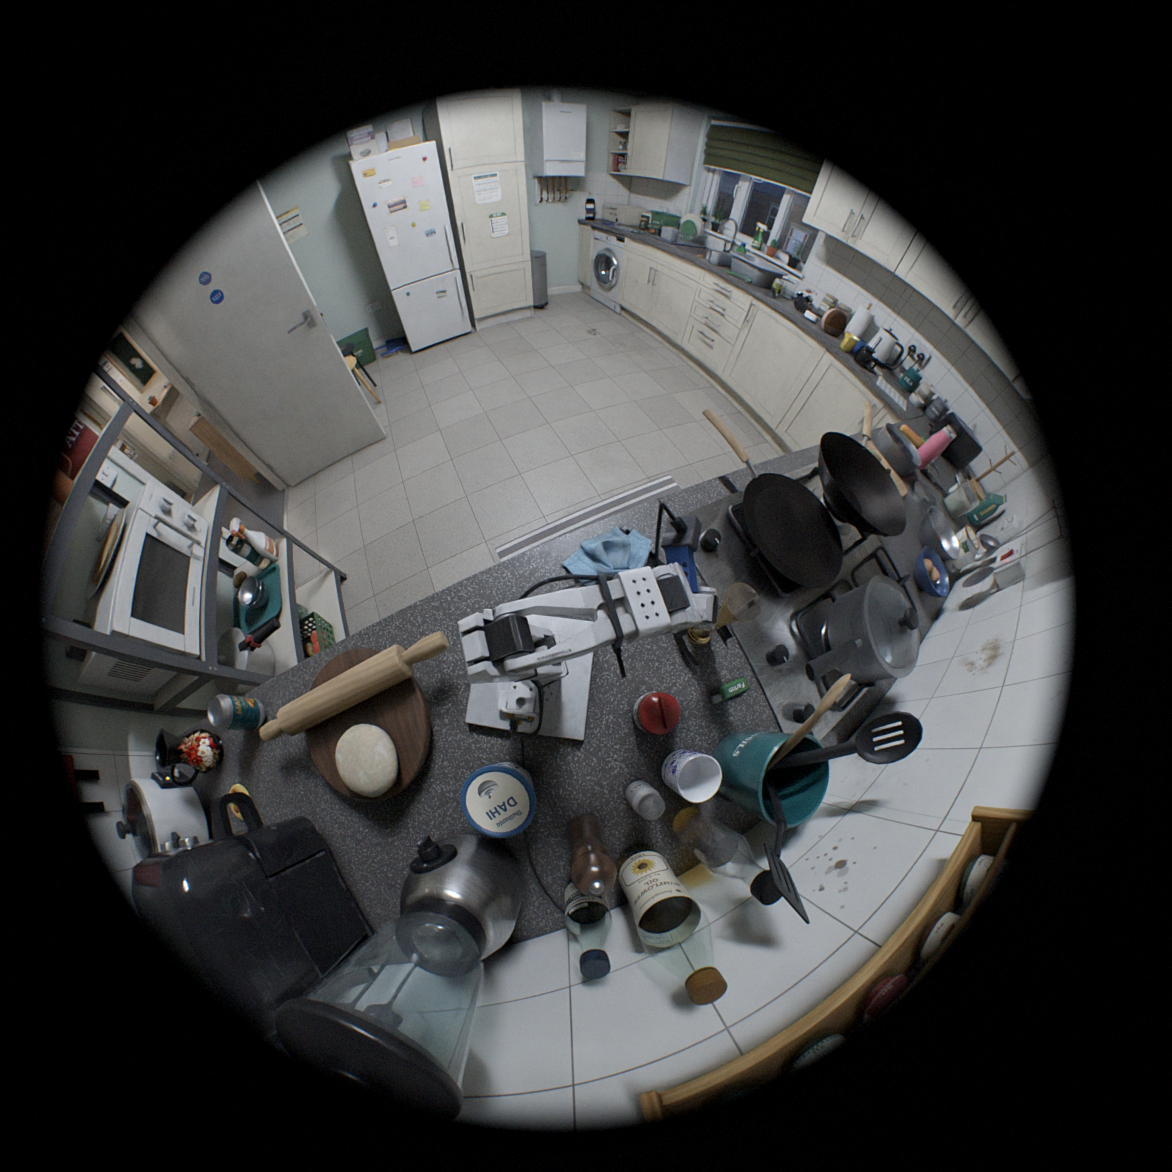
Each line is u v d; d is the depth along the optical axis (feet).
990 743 0.471
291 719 1.232
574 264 7.510
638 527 1.858
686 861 1.284
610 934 1.013
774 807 0.930
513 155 2.775
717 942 0.702
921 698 1.118
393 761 1.245
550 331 7.444
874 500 1.681
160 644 1.222
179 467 5.375
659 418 6.131
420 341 6.959
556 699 1.513
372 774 1.180
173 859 0.440
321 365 3.842
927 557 1.693
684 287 5.126
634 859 1.170
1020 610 0.673
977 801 0.373
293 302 2.562
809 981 0.340
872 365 3.085
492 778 1.184
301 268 4.014
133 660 0.957
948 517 2.022
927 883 0.330
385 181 2.440
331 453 5.677
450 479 5.628
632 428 6.008
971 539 1.593
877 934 0.327
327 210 2.926
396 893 1.217
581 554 1.792
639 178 4.279
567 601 0.811
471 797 1.158
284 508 5.623
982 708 0.626
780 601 1.690
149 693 1.424
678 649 1.635
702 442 5.927
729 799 1.232
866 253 1.708
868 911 0.422
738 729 1.494
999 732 0.454
